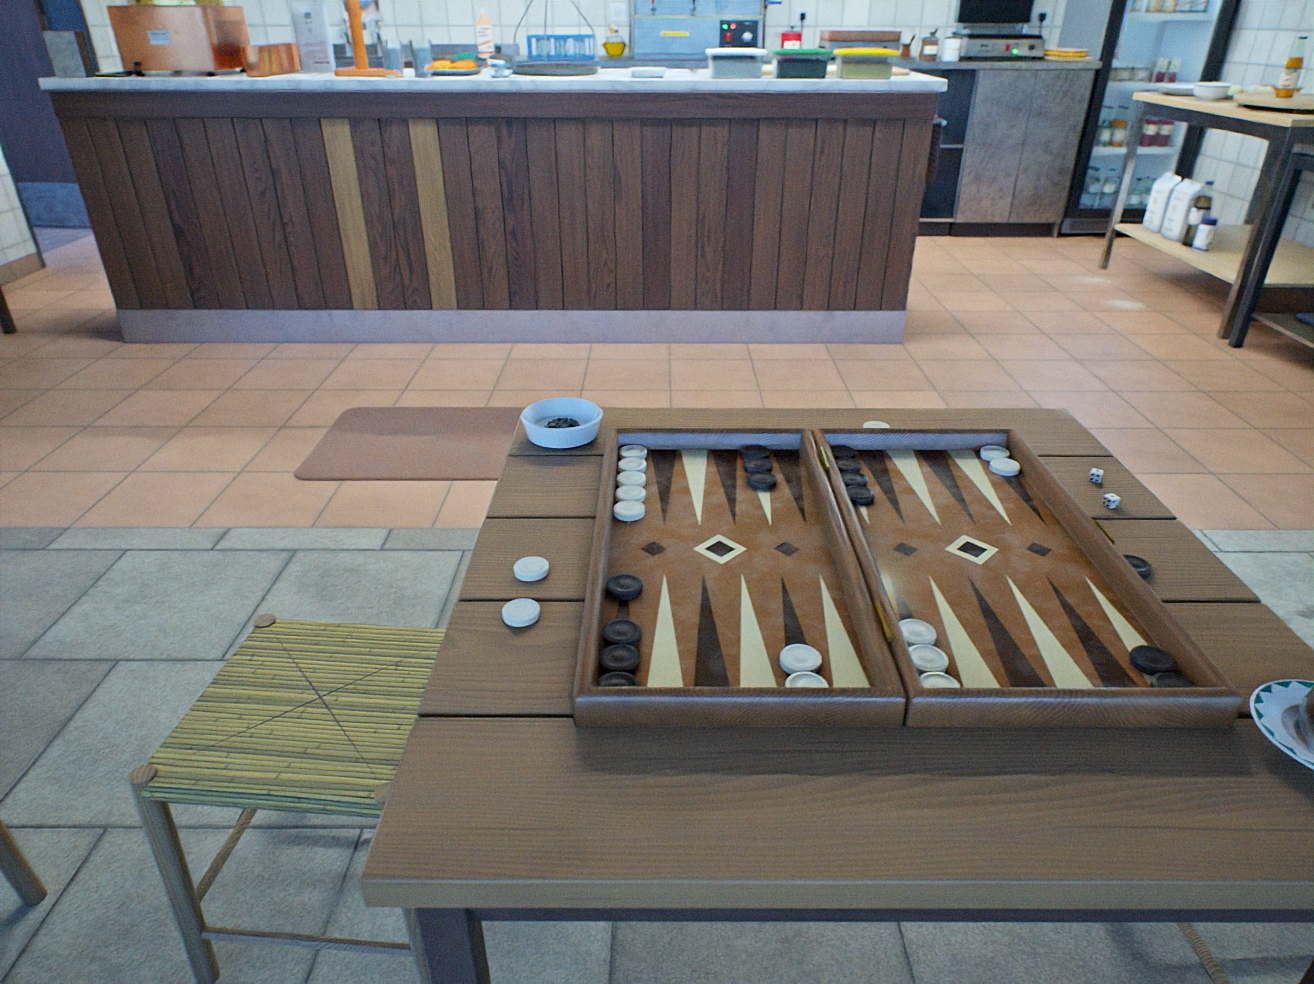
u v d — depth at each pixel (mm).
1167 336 3421
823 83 2906
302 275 3211
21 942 1184
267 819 1365
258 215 3106
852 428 1052
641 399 2854
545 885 540
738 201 3081
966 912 601
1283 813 586
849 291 3239
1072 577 818
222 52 2991
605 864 550
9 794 1408
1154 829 574
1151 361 3174
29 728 1538
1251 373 3069
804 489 969
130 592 1899
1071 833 571
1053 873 544
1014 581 812
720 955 1169
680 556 849
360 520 2170
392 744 1019
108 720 1556
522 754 631
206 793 962
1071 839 567
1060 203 4806
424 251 3172
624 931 1200
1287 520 2177
